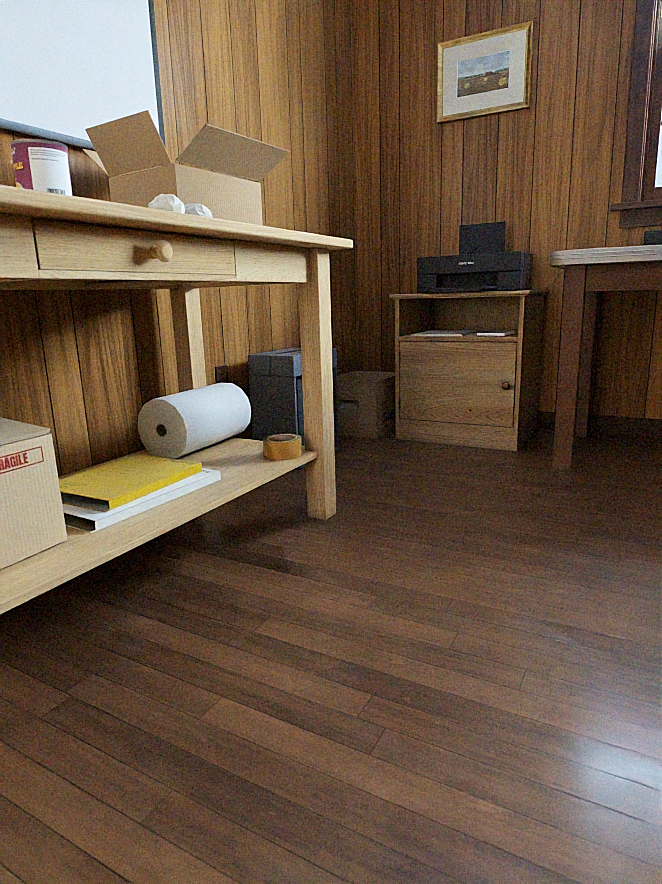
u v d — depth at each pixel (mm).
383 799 707
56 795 726
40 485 966
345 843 651
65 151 937
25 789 736
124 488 1168
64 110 1393
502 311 2577
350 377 2821
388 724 833
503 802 697
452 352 2294
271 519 1631
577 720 828
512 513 1620
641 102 2157
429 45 2498
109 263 922
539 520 1564
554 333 2512
